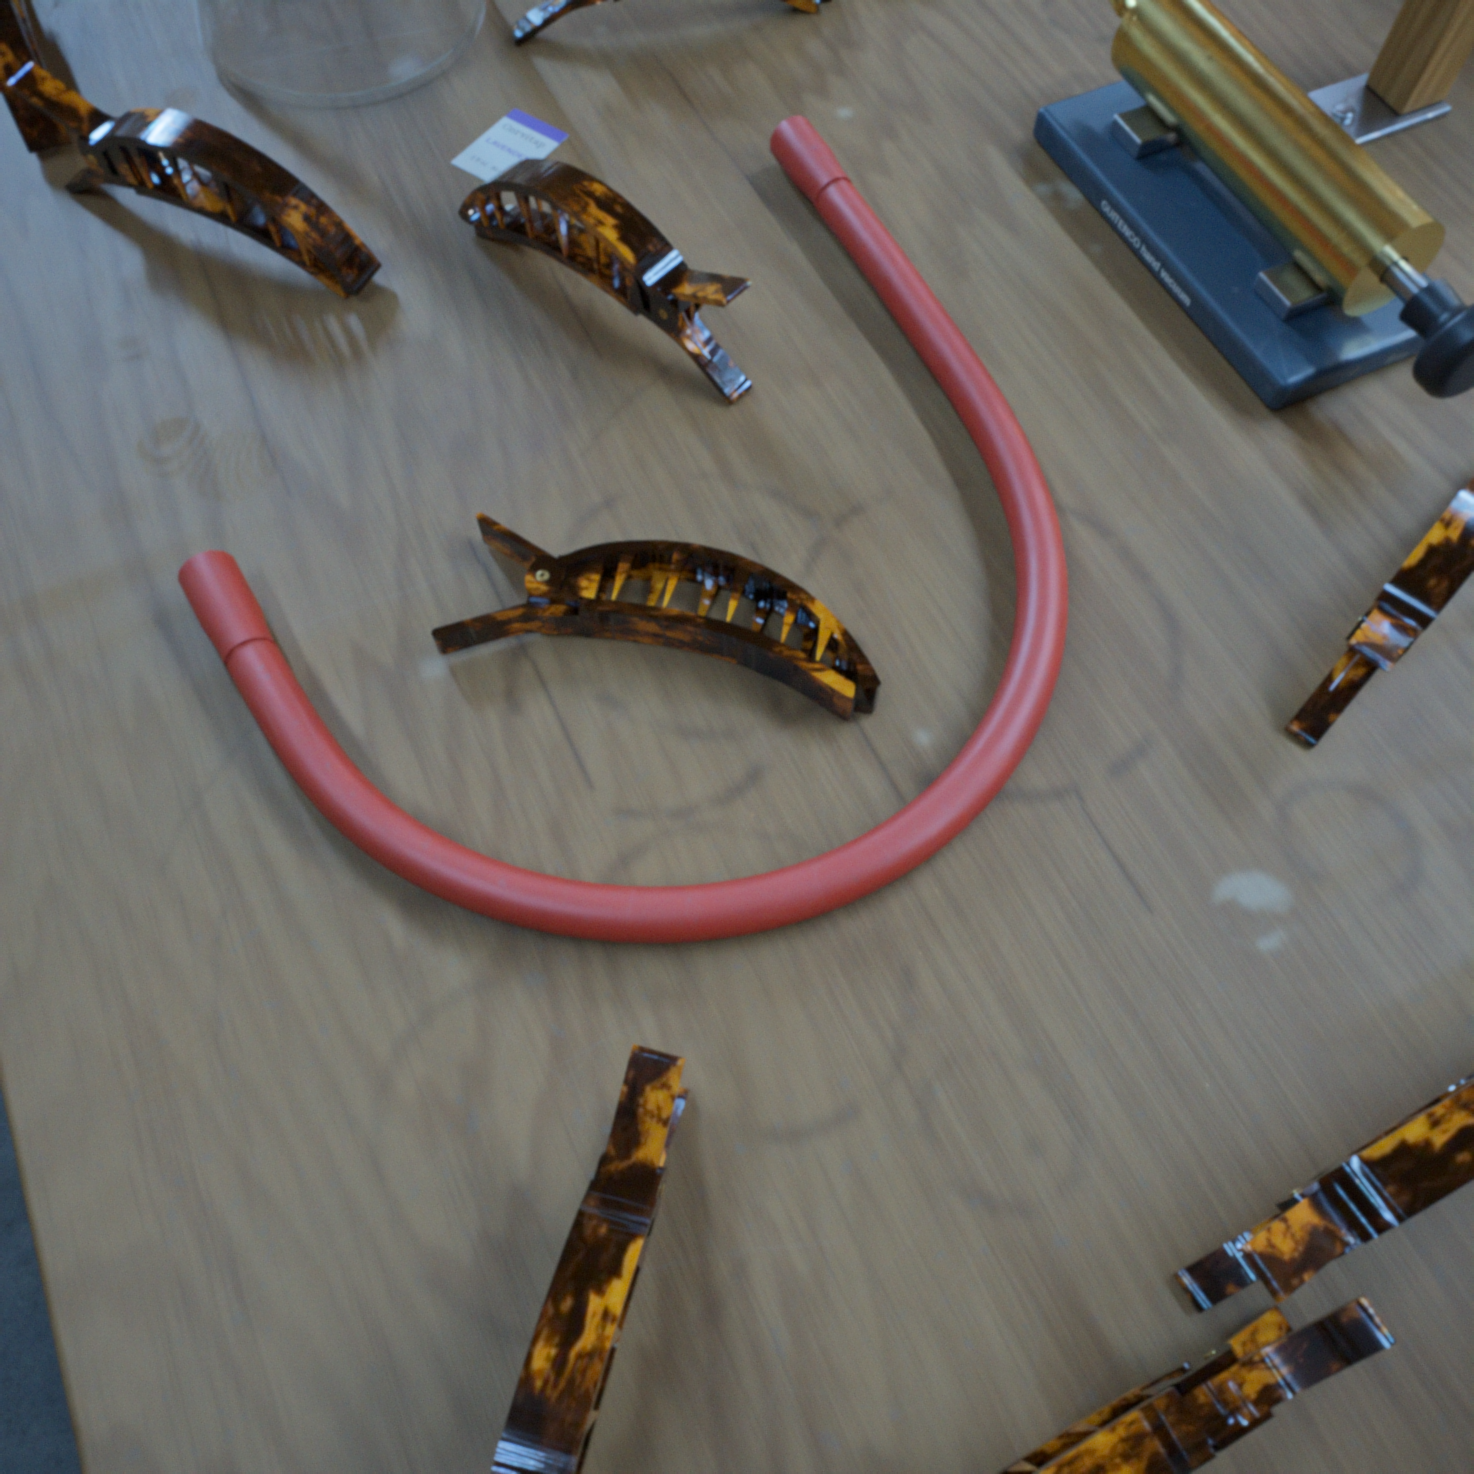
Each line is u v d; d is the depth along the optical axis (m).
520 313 0.399
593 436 0.376
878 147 0.435
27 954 0.303
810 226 0.417
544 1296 0.269
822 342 0.394
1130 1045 0.294
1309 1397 0.261
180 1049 0.293
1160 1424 0.235
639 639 0.341
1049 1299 0.269
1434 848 0.317
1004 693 0.323
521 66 0.453
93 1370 0.262
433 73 0.452
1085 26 0.465
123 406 0.381
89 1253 0.273
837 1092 0.289
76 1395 0.260
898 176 0.428
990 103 0.445
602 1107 0.287
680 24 0.465
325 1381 0.262
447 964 0.302
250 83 0.449
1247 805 0.322
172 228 0.415
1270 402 0.378
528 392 0.384
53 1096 0.288
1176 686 0.338
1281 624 0.347
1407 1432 0.258
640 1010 0.297
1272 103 0.371
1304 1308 0.269
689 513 0.363
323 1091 0.288
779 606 0.347
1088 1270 0.272
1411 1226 0.276
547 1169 0.281
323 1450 0.256
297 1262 0.272
